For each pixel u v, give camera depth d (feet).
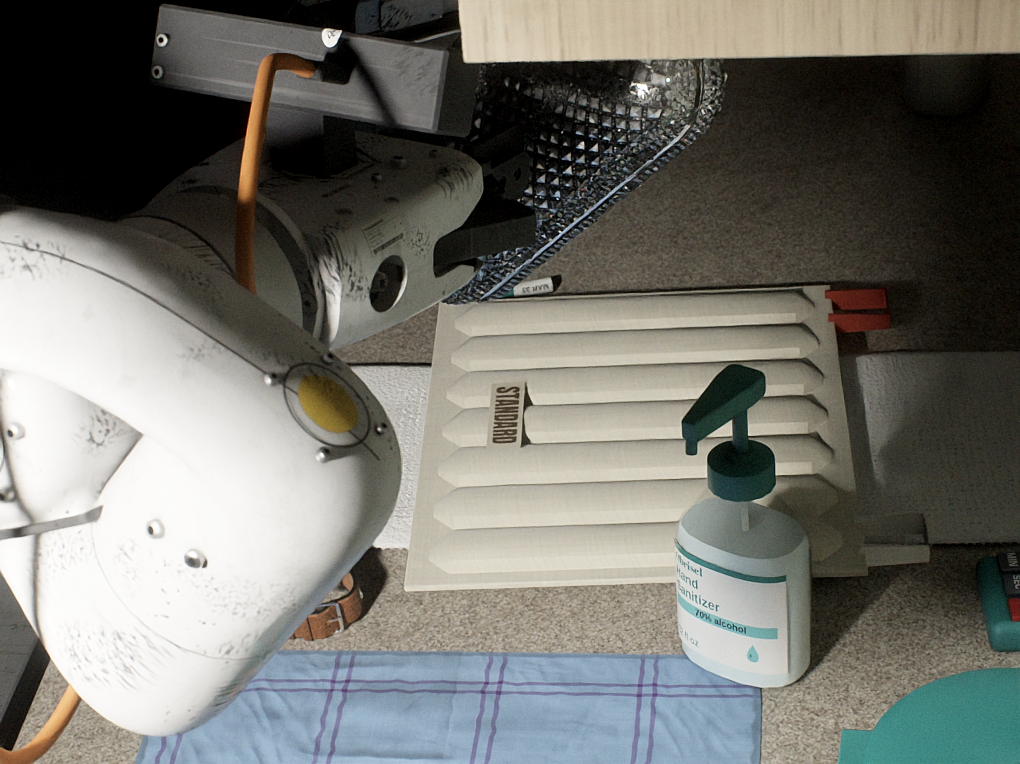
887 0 2.133
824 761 4.026
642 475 4.607
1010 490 4.573
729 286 5.327
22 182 12.187
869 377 4.925
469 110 2.858
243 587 2.388
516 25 2.183
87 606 2.479
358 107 2.843
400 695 4.238
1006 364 4.924
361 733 4.161
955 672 4.192
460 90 2.831
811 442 4.626
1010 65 6.140
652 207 5.650
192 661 2.468
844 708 4.134
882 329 5.136
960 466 4.649
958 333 5.102
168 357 2.312
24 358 2.282
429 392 4.913
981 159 5.735
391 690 4.251
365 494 2.371
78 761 4.155
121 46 11.653
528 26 2.182
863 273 5.334
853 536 4.415
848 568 4.338
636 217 5.615
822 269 5.361
